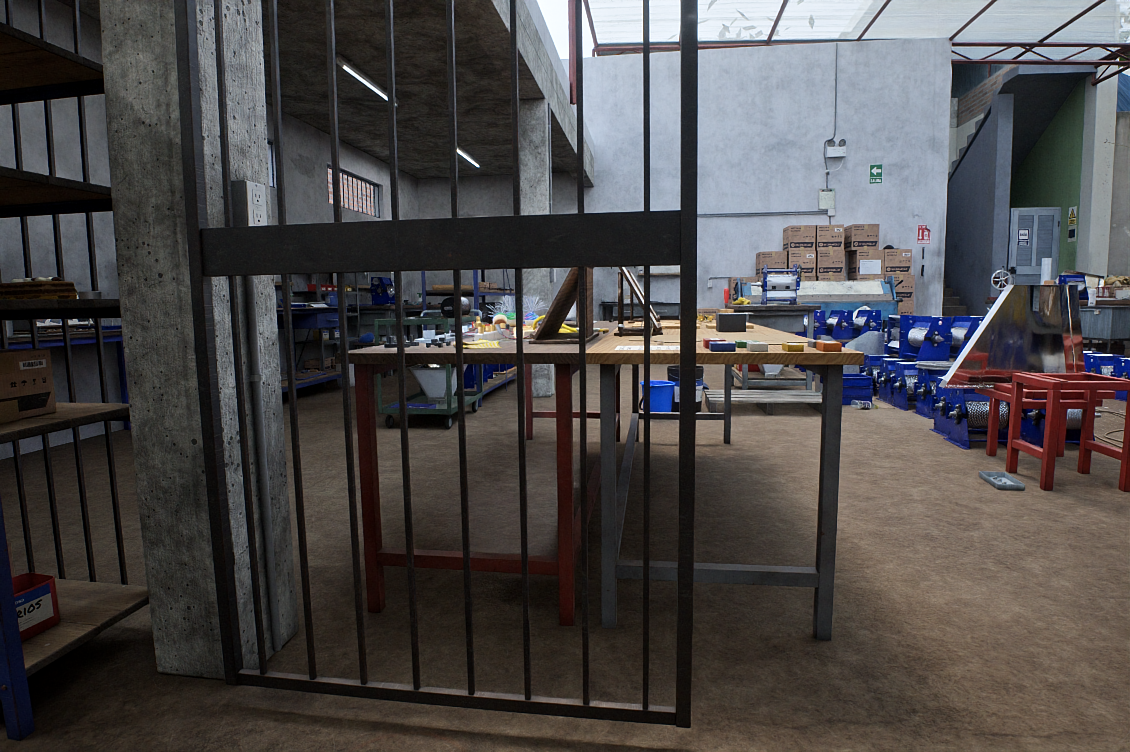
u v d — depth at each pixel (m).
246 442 1.320
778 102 9.415
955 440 3.806
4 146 3.658
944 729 1.270
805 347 1.684
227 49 1.401
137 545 2.326
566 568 1.711
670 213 1.129
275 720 1.335
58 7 3.978
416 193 10.312
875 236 8.996
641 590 1.939
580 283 1.171
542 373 5.825
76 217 4.164
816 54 9.257
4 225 3.672
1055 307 3.499
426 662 1.559
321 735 1.288
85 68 1.435
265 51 4.956
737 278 8.952
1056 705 1.328
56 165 4.007
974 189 11.193
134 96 1.336
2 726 1.293
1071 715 1.293
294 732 1.297
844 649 1.584
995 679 1.433
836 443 1.568
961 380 3.620
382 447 3.909
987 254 10.674
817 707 1.358
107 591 1.647
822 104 9.326
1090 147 9.744
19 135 1.628
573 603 1.730
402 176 9.732
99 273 4.355
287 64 5.247
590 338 2.066
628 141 9.807
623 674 1.499
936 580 1.957
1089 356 5.556
